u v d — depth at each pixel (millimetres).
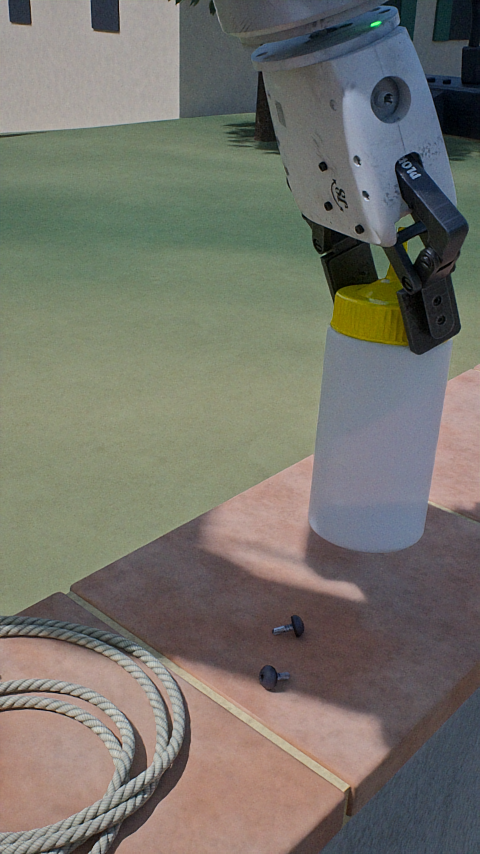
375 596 584
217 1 404
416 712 491
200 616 560
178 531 646
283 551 628
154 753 458
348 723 482
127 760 437
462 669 523
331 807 432
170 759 442
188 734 471
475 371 937
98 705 483
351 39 395
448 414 839
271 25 387
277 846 410
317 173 454
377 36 400
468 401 867
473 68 444
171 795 435
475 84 447
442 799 643
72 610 561
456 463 753
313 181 464
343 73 396
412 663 527
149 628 548
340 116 408
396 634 550
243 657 527
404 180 418
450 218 410
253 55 434
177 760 455
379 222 430
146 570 602
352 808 454
